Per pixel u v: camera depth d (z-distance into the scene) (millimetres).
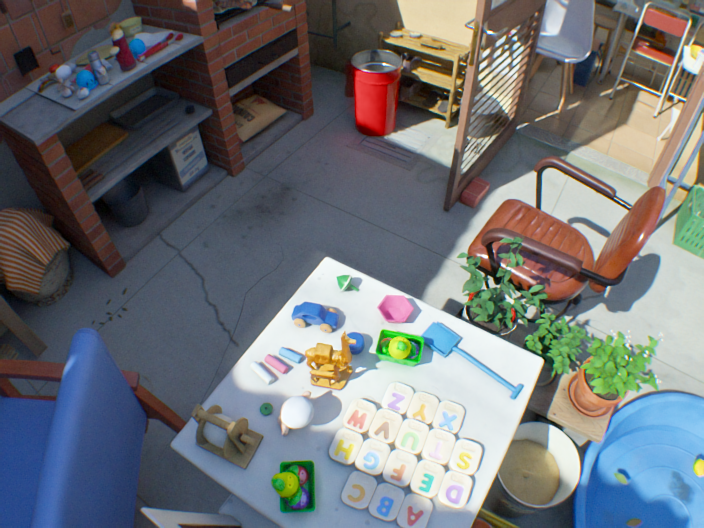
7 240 1791
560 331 1358
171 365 1941
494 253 1727
